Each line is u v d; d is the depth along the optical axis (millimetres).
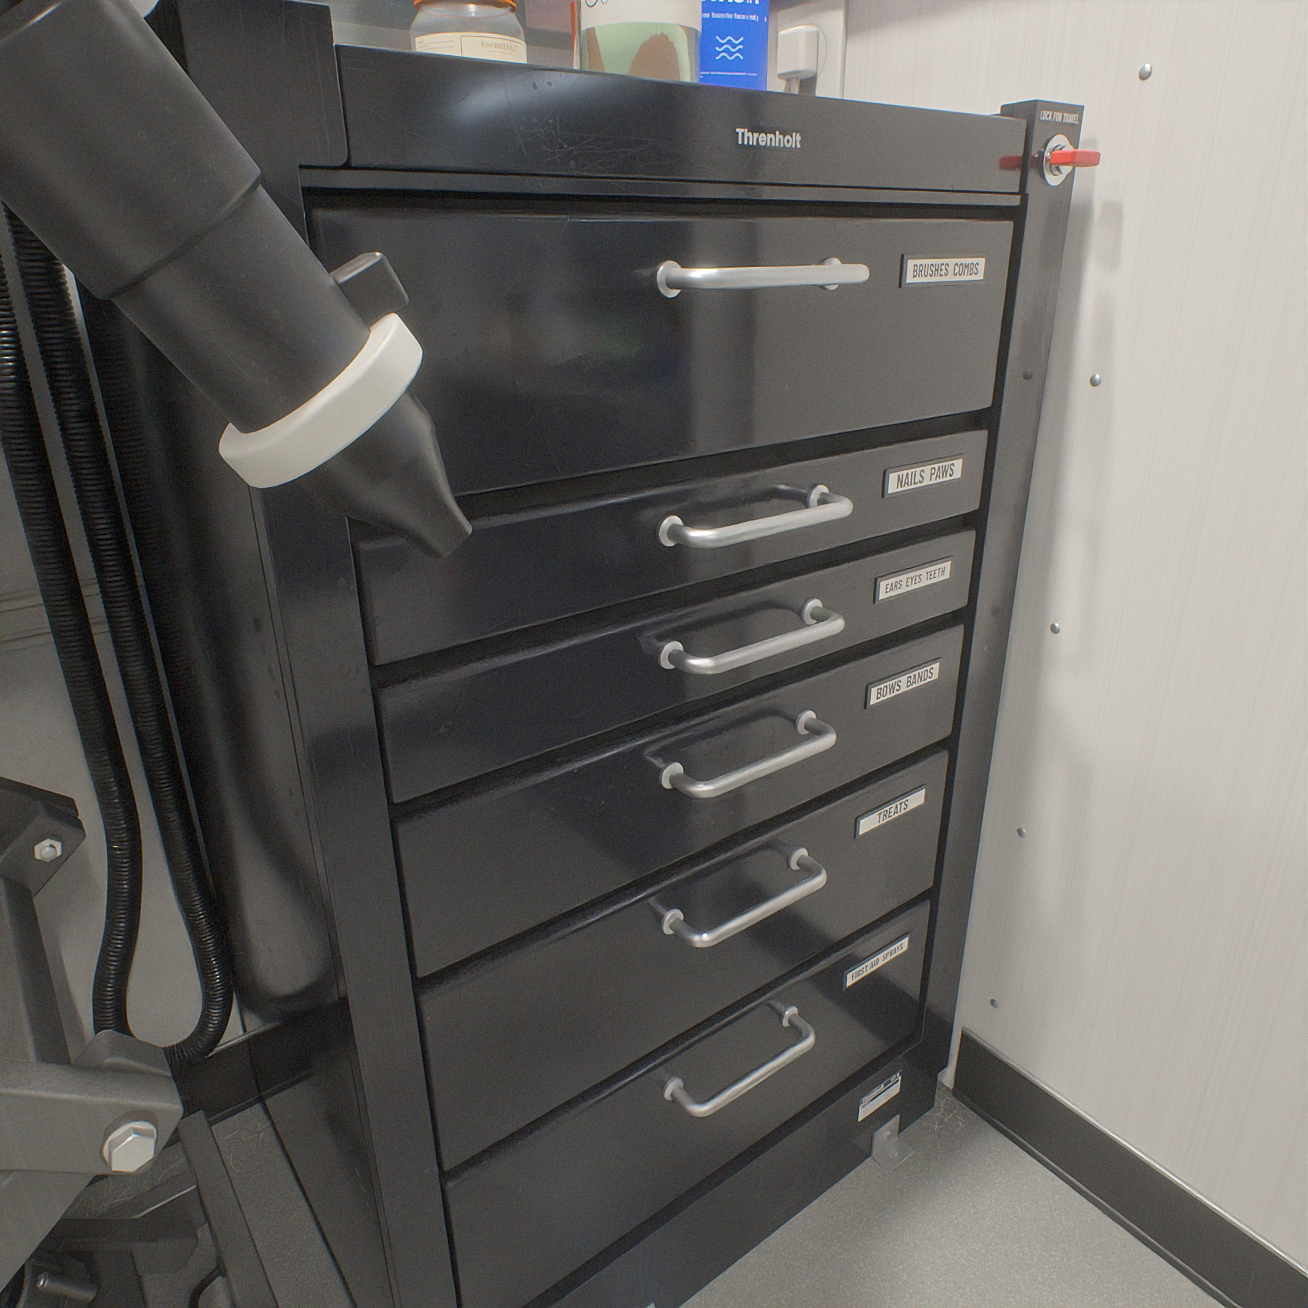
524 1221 696
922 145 608
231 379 264
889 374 655
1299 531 661
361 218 420
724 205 552
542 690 559
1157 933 822
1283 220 624
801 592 669
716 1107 735
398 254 434
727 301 554
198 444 502
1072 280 745
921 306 654
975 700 845
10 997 543
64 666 796
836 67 861
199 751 773
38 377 752
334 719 481
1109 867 844
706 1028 767
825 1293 867
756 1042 808
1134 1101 883
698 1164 811
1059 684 841
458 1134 628
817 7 862
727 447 588
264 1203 958
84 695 806
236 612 527
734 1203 859
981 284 685
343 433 270
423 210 437
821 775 748
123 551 793
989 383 725
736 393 579
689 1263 845
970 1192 958
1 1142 401
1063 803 867
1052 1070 952
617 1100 718
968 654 819
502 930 597
